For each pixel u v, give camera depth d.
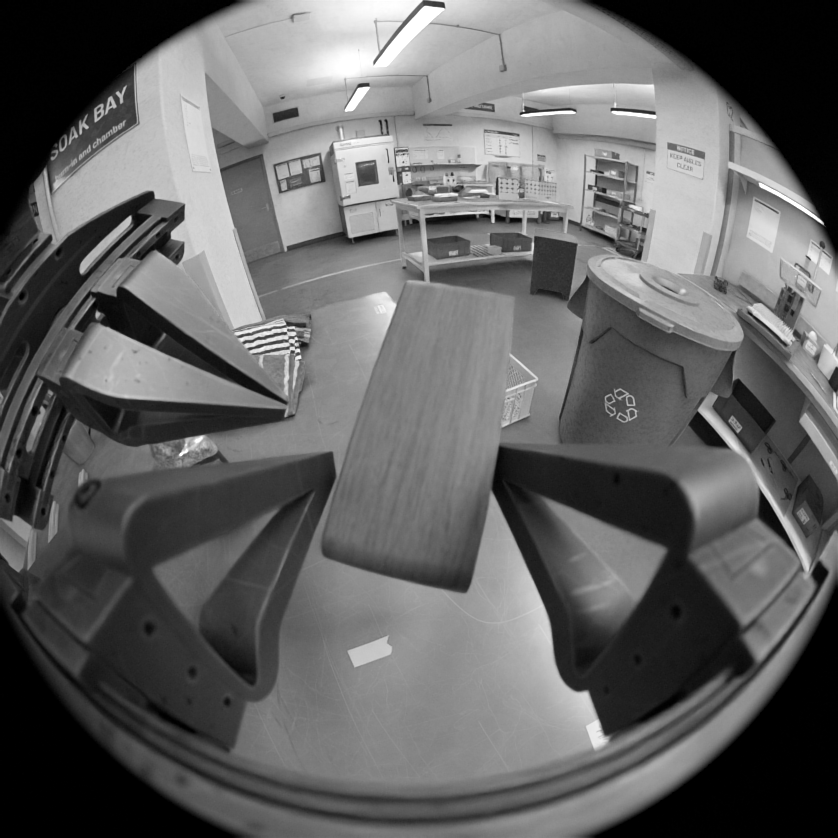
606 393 0.997
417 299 0.101
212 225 0.674
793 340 0.519
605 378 0.975
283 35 0.881
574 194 5.063
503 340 0.093
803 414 0.475
